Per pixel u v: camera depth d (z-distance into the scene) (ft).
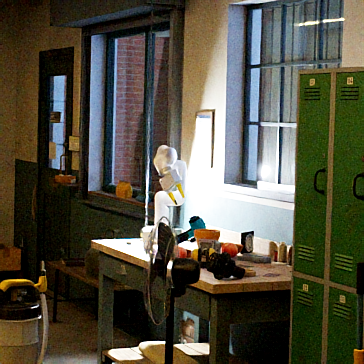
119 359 19.338
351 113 13.794
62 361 22.461
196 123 21.736
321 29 18.237
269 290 15.716
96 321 26.926
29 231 33.368
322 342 14.430
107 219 26.779
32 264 33.042
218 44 20.928
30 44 33.334
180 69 22.587
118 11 23.315
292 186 19.052
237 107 20.754
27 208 33.589
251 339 19.606
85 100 28.185
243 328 19.903
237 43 20.670
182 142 22.517
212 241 17.631
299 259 15.003
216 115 21.001
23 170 34.036
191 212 22.082
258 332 19.356
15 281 17.636
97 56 28.067
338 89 14.082
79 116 28.739
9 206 34.991
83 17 25.417
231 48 20.618
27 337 17.509
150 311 13.050
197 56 21.834
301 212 14.957
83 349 23.671
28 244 33.468
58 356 22.912
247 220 19.769
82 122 28.183
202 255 17.604
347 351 13.862
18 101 34.621
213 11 21.143
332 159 14.213
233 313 15.676
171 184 19.388
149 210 24.206
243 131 20.819
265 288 15.683
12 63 34.753
